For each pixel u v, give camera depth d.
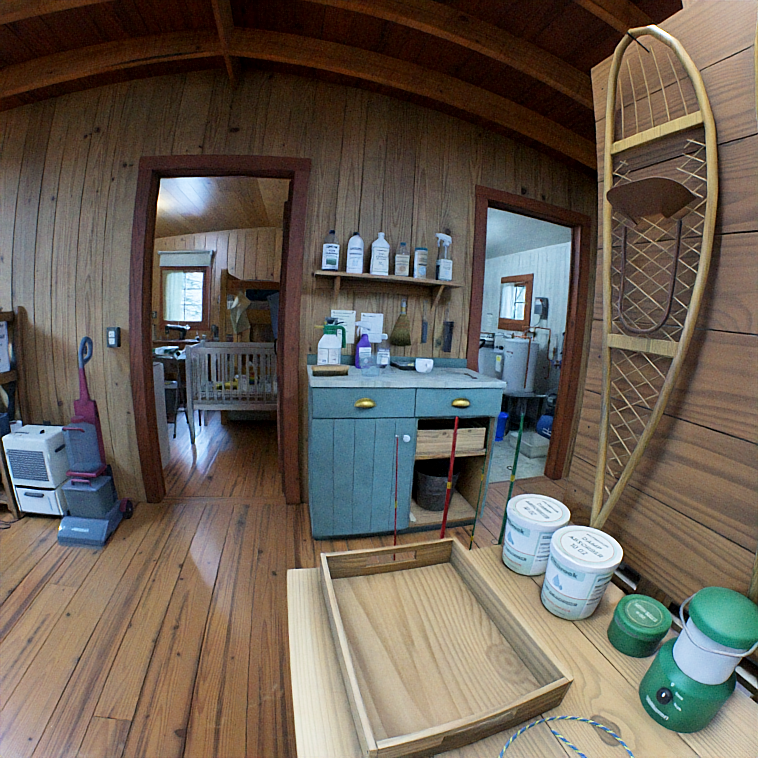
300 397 2.083
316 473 1.680
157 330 4.981
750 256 0.334
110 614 1.052
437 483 1.977
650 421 0.466
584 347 2.548
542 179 2.206
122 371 1.780
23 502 1.416
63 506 1.522
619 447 0.580
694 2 0.296
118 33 1.045
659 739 0.243
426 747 0.262
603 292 0.570
